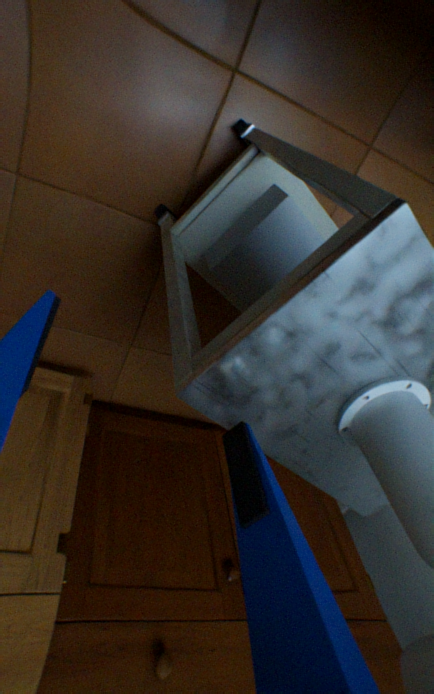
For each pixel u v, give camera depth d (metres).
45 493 0.809
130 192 0.954
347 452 0.538
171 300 0.599
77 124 0.850
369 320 0.405
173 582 0.890
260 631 0.083
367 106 0.912
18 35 0.759
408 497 0.375
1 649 0.596
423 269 0.378
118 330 1.181
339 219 1.075
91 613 0.765
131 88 0.825
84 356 1.219
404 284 0.385
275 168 0.762
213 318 1.205
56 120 0.839
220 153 0.932
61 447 0.916
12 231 0.965
